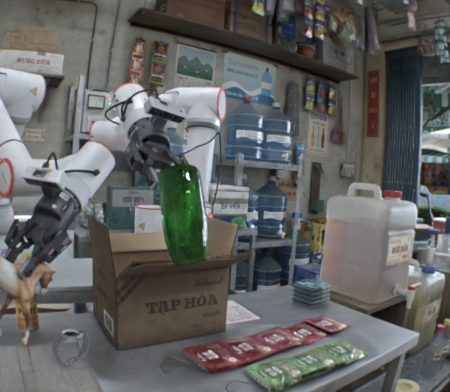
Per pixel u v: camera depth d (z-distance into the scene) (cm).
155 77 232.6
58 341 58.8
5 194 63.4
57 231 58.5
